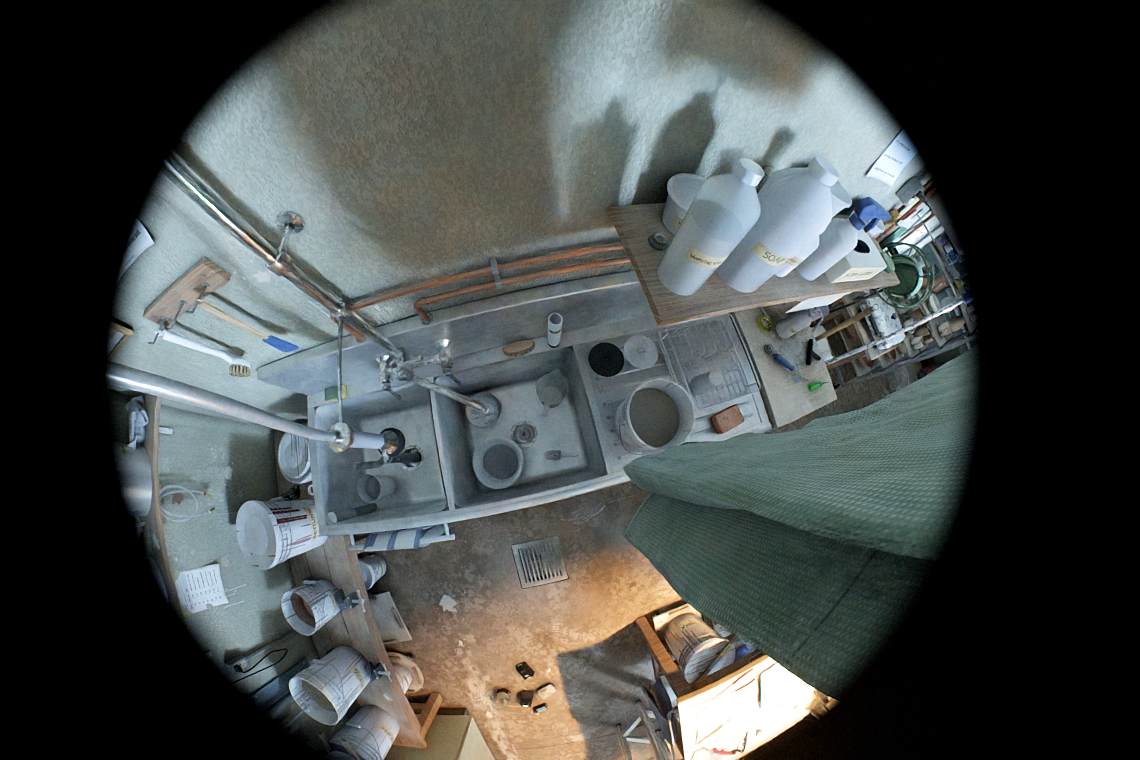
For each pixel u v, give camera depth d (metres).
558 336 0.832
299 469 1.124
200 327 0.398
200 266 0.268
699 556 0.162
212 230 0.244
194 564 0.513
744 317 0.934
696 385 0.830
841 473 0.080
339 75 0.165
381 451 0.524
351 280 0.495
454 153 0.320
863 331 1.070
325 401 0.867
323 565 1.058
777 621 0.075
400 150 0.289
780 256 0.327
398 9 0.121
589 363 0.903
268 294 0.429
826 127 0.276
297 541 0.881
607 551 1.515
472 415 1.136
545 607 1.420
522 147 0.337
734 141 0.348
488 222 0.466
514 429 1.145
